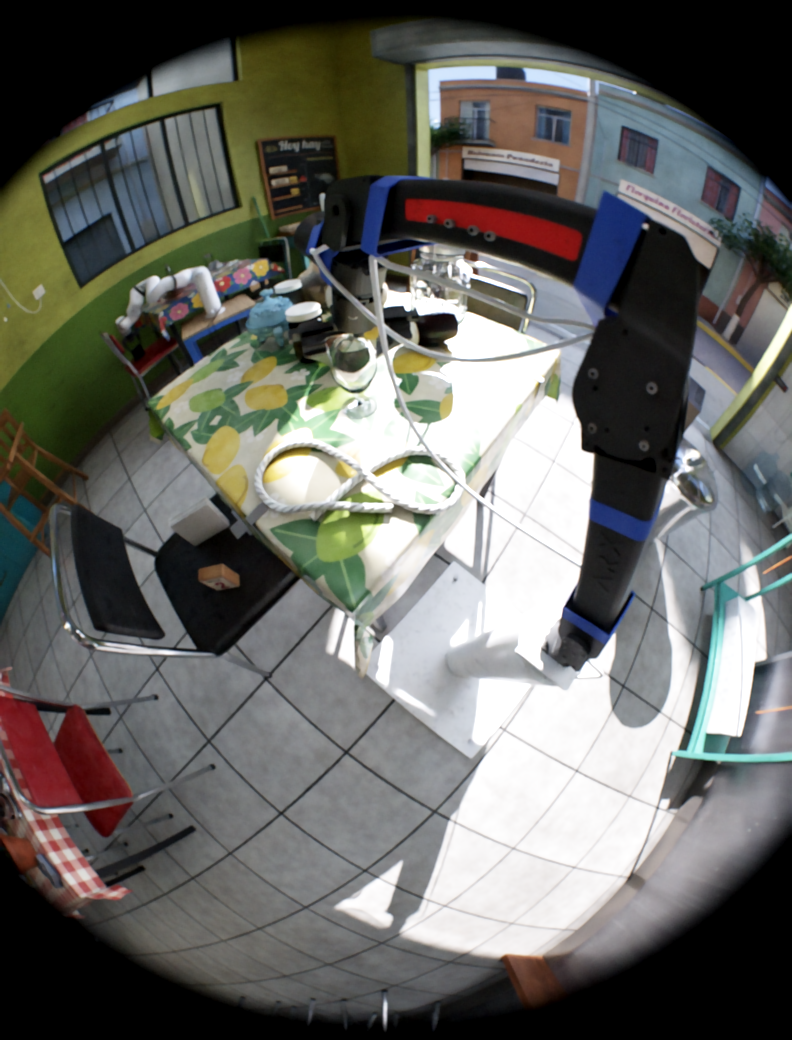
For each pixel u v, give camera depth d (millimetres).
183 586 661
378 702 919
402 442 465
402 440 467
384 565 372
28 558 1153
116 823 288
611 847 467
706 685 667
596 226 58
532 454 1398
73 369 1169
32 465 871
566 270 92
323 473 442
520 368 567
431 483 427
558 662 343
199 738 821
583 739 780
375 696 929
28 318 578
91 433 1594
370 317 246
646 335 74
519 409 508
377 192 117
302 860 586
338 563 375
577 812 619
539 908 352
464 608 1054
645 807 534
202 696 908
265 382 567
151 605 1080
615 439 119
